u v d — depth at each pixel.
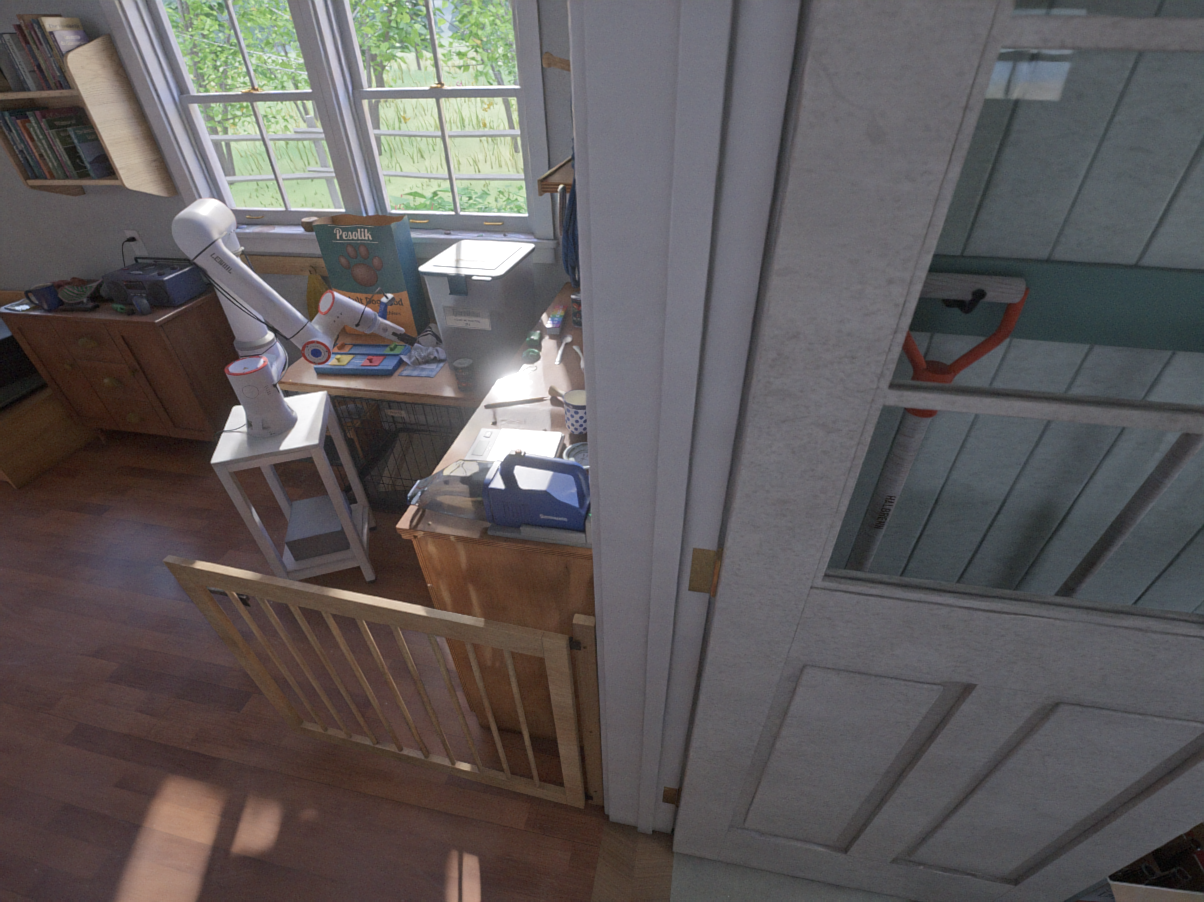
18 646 1.826
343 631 1.868
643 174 0.468
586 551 1.029
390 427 2.821
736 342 0.545
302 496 2.432
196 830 1.386
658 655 0.879
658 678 0.921
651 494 0.689
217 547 2.190
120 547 2.195
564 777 1.295
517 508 1.026
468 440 1.320
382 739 1.574
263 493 2.452
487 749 1.548
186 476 2.558
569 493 1.018
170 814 1.416
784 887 1.279
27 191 2.392
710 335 0.546
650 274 0.520
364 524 2.093
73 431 2.710
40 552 2.177
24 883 1.288
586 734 1.185
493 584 1.160
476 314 1.822
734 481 0.669
